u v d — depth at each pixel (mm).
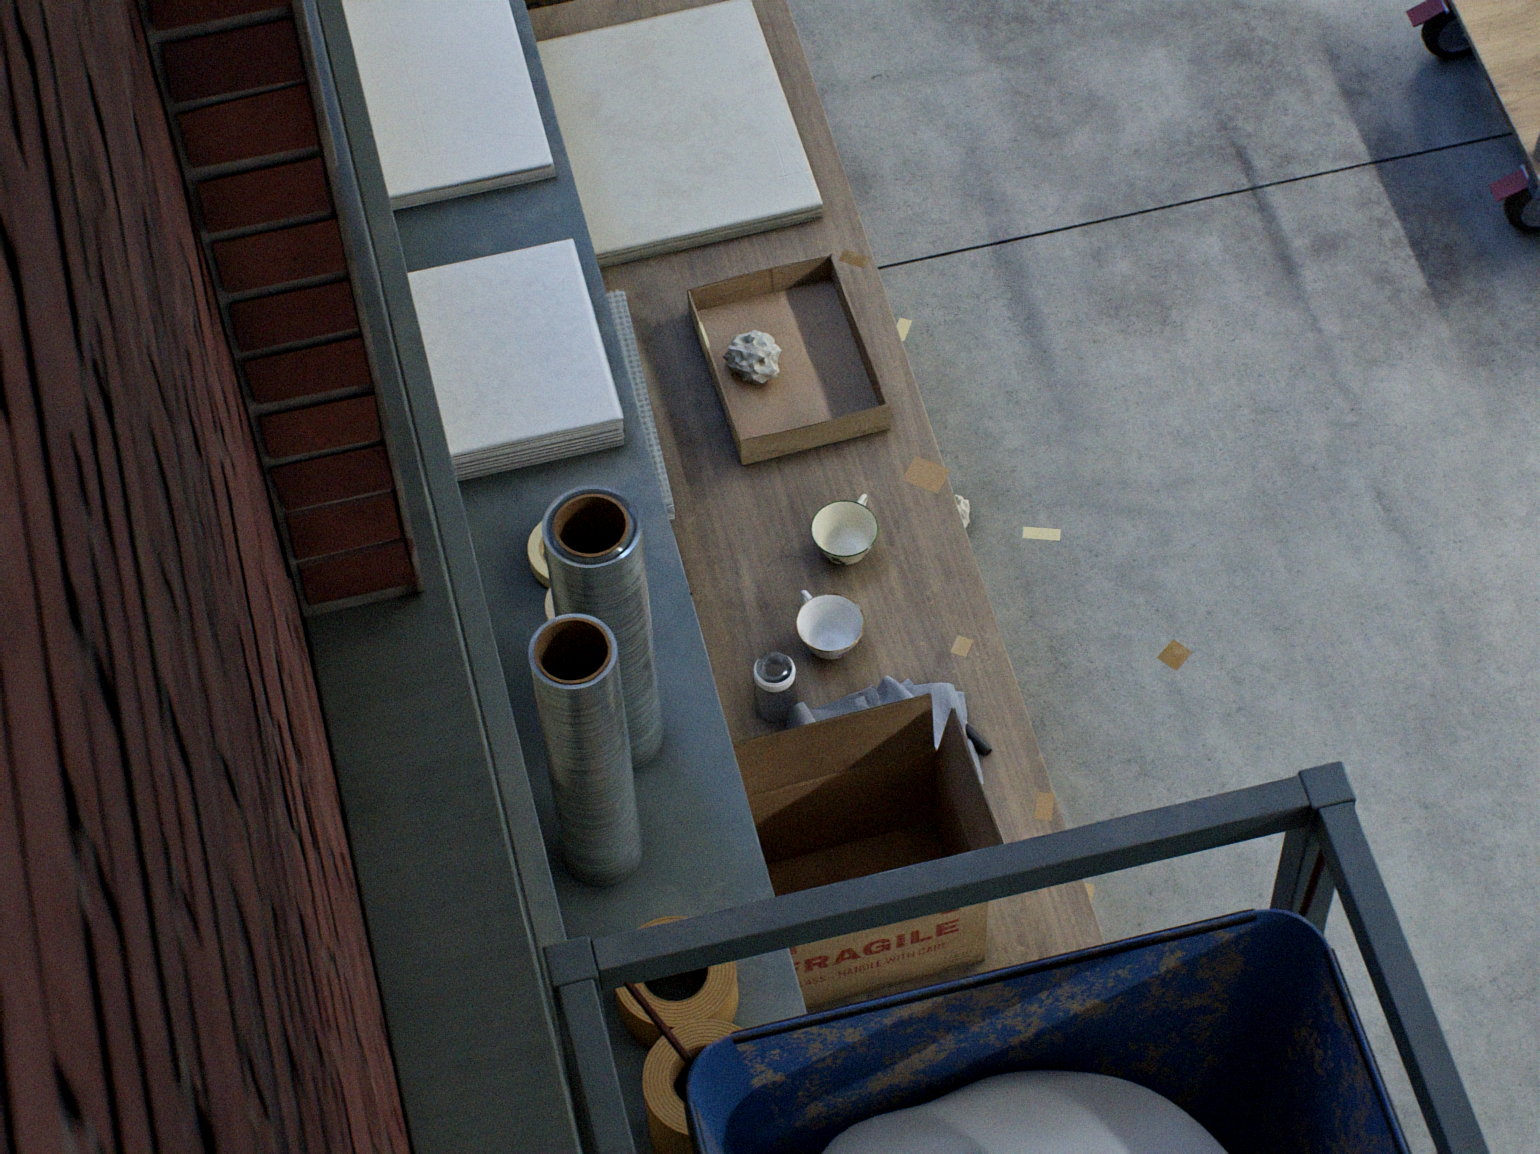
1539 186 6023
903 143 6408
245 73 2177
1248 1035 2961
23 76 1086
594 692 3590
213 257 2327
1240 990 2925
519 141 4541
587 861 3900
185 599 1306
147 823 915
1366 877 2761
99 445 1051
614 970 2740
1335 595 5822
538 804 4013
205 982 995
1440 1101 2651
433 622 2709
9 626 710
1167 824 2793
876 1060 2875
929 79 6494
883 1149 2820
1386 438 6000
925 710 4390
